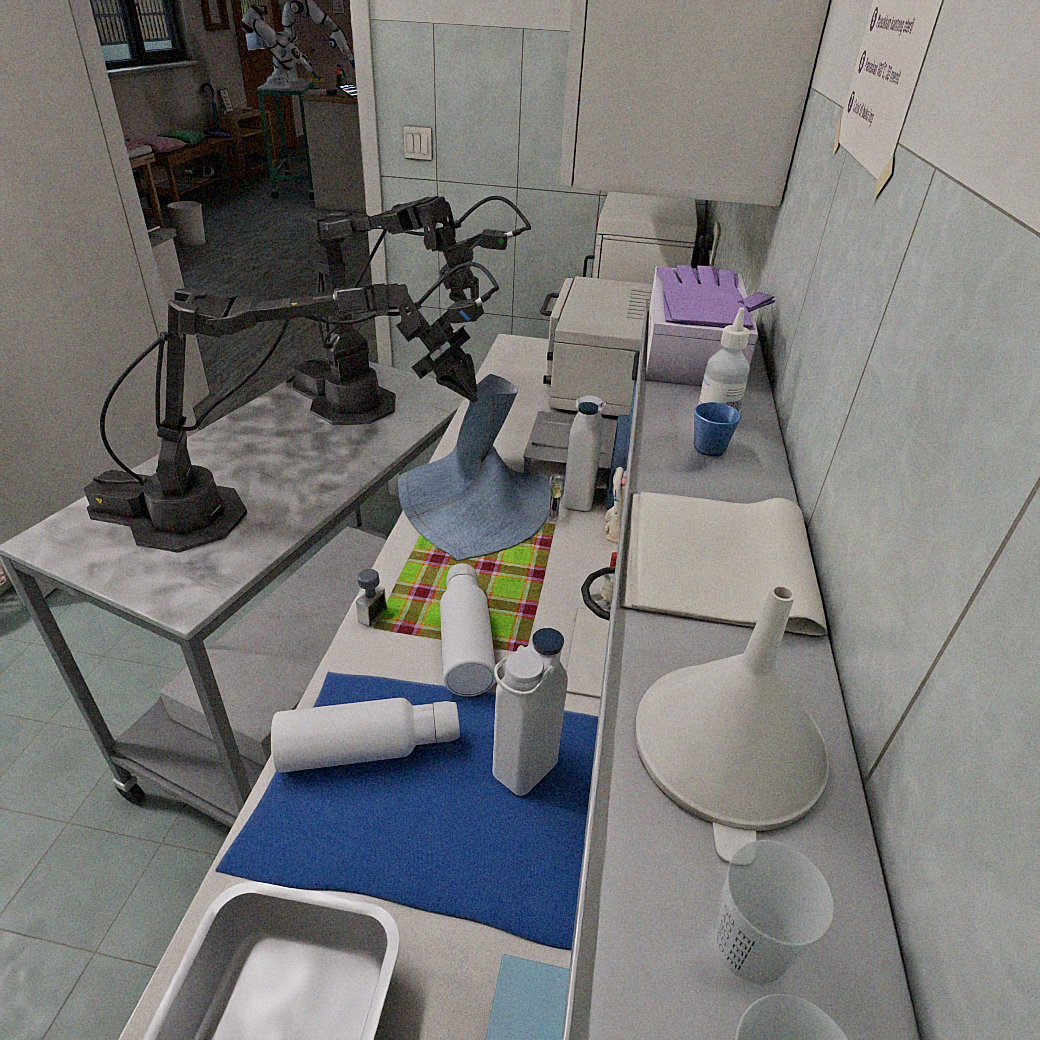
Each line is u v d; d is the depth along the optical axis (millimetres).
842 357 583
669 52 867
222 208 6342
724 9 832
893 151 523
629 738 433
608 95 905
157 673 2108
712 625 515
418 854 807
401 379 1906
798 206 838
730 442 730
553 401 1653
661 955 335
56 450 2274
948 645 344
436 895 770
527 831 836
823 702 462
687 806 393
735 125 900
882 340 495
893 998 324
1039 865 255
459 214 2209
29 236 2048
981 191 376
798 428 693
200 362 3411
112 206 2334
